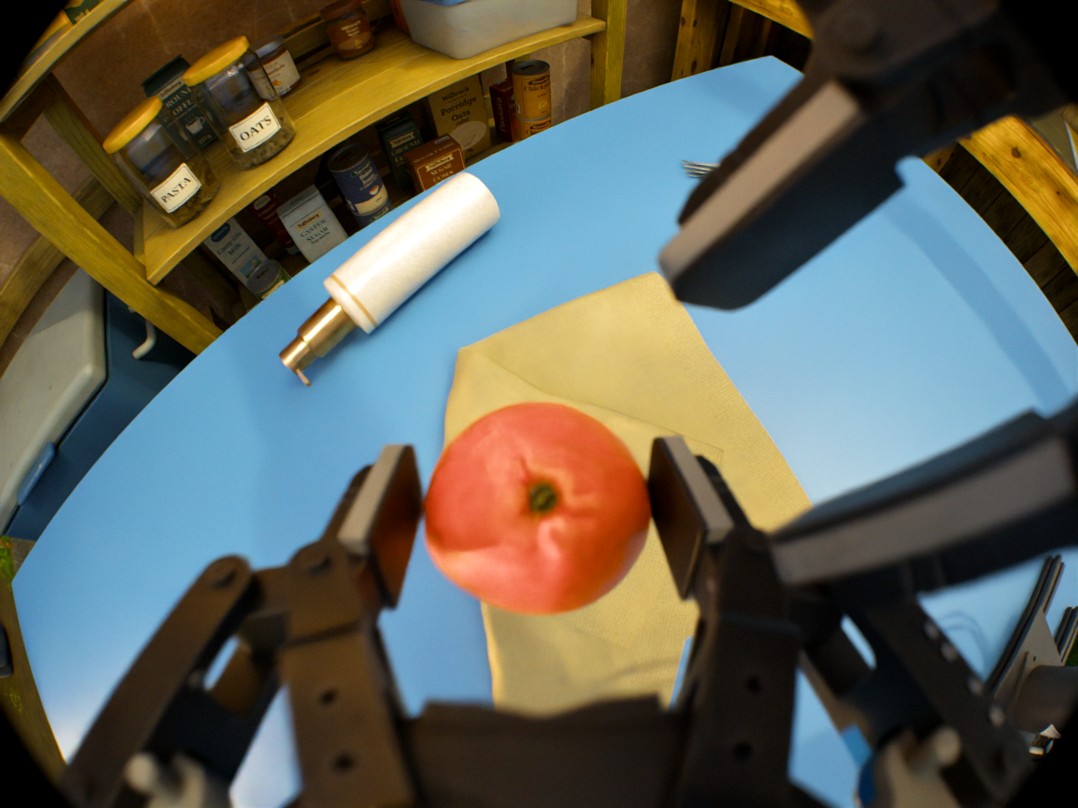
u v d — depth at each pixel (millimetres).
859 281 328
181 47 400
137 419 324
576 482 88
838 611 60
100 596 259
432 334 329
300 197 669
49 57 124
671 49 1141
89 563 271
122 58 329
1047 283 747
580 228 358
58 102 253
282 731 225
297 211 668
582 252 349
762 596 57
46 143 312
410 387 314
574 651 242
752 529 71
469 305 336
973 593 220
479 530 88
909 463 267
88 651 236
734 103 431
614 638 243
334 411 311
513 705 222
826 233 51
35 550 275
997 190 770
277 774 211
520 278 342
